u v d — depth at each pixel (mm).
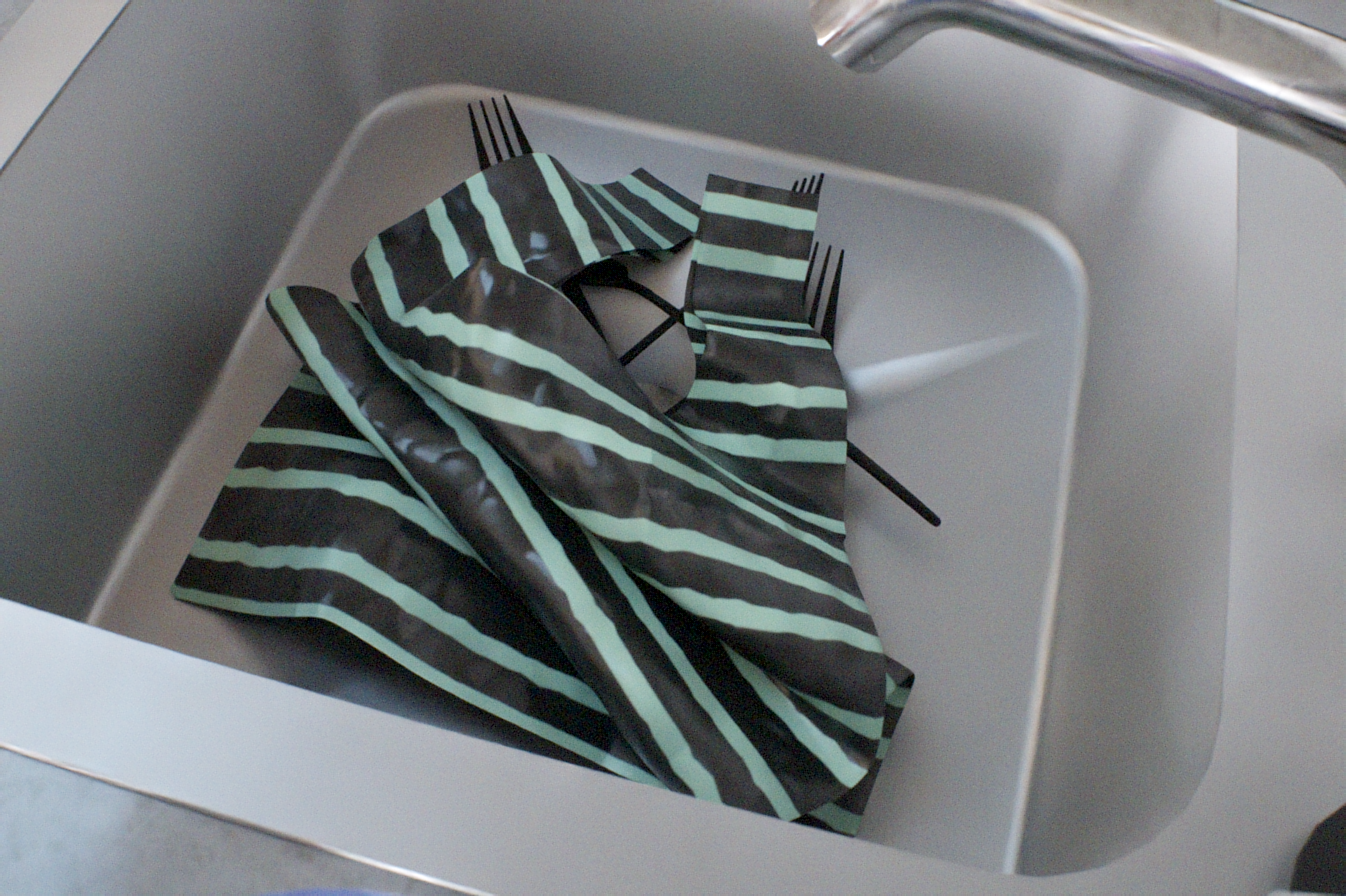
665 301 515
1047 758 424
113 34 390
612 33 550
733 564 407
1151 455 396
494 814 265
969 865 416
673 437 441
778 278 517
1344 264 357
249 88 478
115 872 256
